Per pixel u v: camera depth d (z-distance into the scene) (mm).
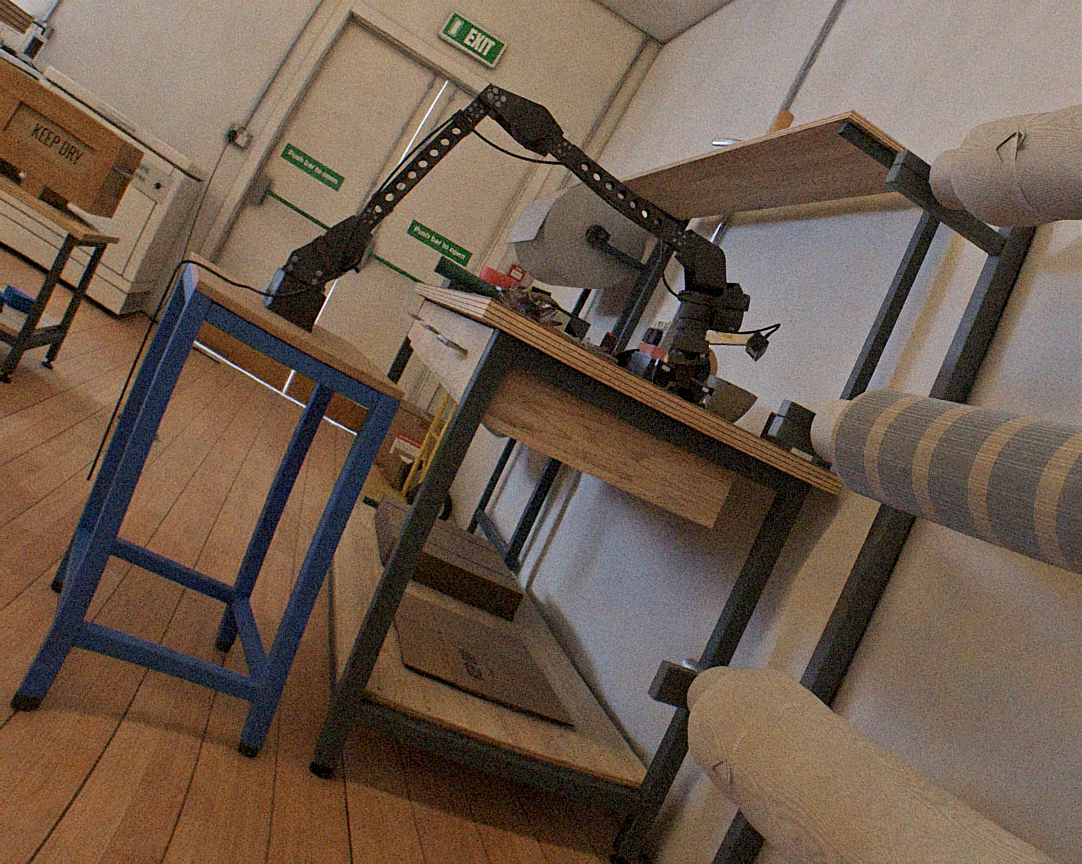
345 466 1261
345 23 4639
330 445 3973
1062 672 1114
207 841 871
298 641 1180
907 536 1508
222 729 1133
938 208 1557
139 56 3936
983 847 746
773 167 2211
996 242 1619
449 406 4851
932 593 1388
